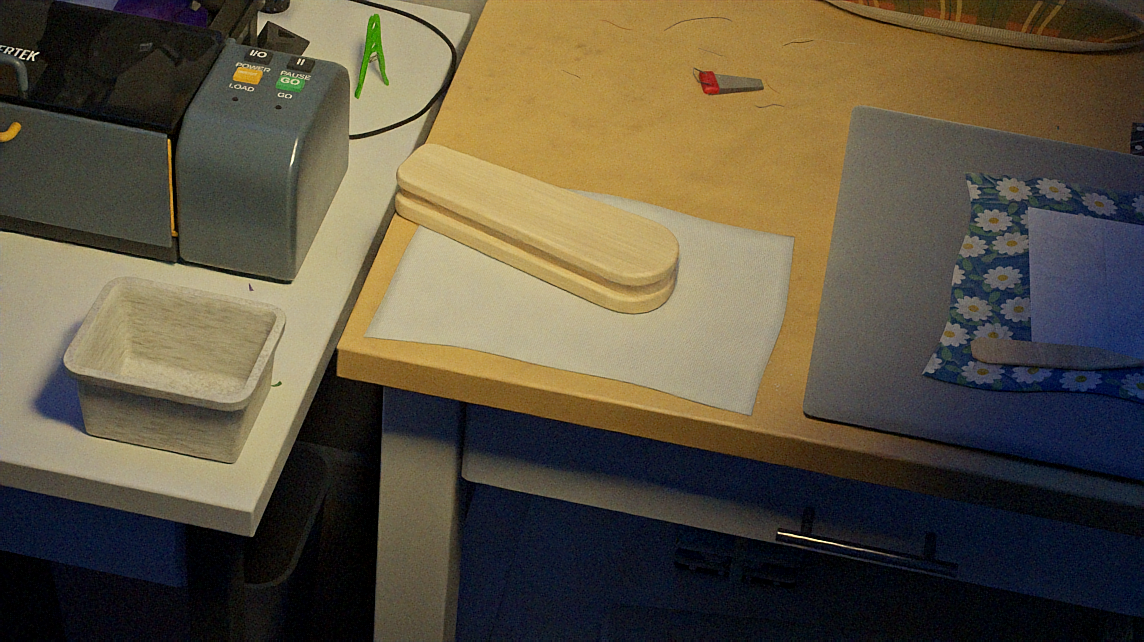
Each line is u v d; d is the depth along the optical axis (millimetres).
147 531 1715
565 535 2305
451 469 1674
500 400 1576
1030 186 1792
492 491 2345
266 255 1808
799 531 1649
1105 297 1685
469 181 1674
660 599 2247
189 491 1638
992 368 1606
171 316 1709
